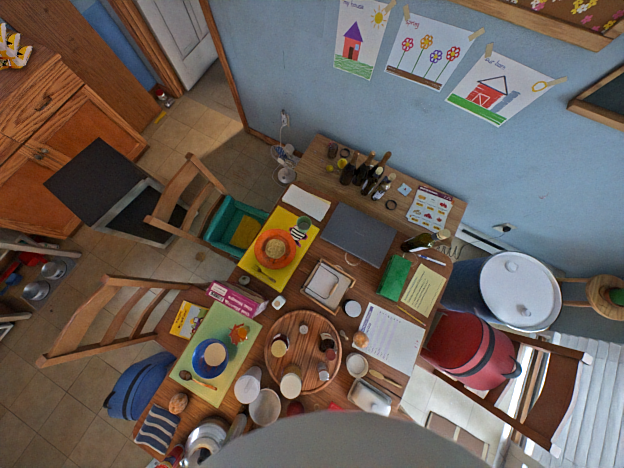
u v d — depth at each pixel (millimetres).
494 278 1028
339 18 872
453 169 1240
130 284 869
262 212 1211
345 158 1465
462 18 702
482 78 811
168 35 1749
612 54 617
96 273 1724
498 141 981
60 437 1453
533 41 669
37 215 1457
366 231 1004
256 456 122
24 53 1127
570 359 735
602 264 1303
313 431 127
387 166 1449
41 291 1645
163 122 2079
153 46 1723
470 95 878
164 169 1953
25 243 1565
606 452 1012
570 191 1016
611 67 638
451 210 1370
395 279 920
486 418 1473
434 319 1053
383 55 910
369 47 909
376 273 978
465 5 661
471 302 1089
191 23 1870
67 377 1542
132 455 1427
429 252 1001
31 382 1535
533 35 659
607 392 1107
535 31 650
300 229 927
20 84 1113
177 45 1852
